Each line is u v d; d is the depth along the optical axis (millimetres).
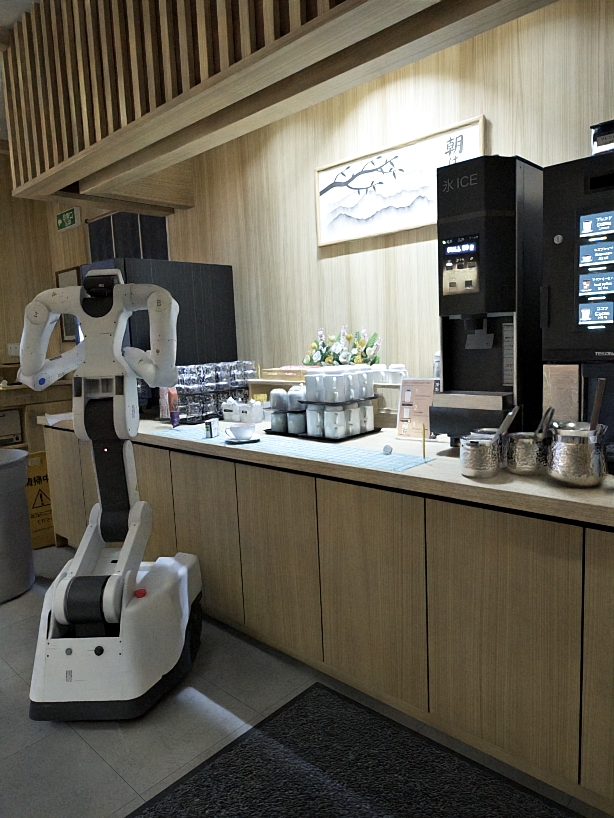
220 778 1616
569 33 2131
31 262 5277
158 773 1652
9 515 2810
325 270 3092
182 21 2087
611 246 1487
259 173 3349
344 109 2877
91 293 2081
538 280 1835
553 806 1472
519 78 2275
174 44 2178
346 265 2989
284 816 1478
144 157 2844
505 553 1477
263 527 2141
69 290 2078
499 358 1834
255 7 1867
